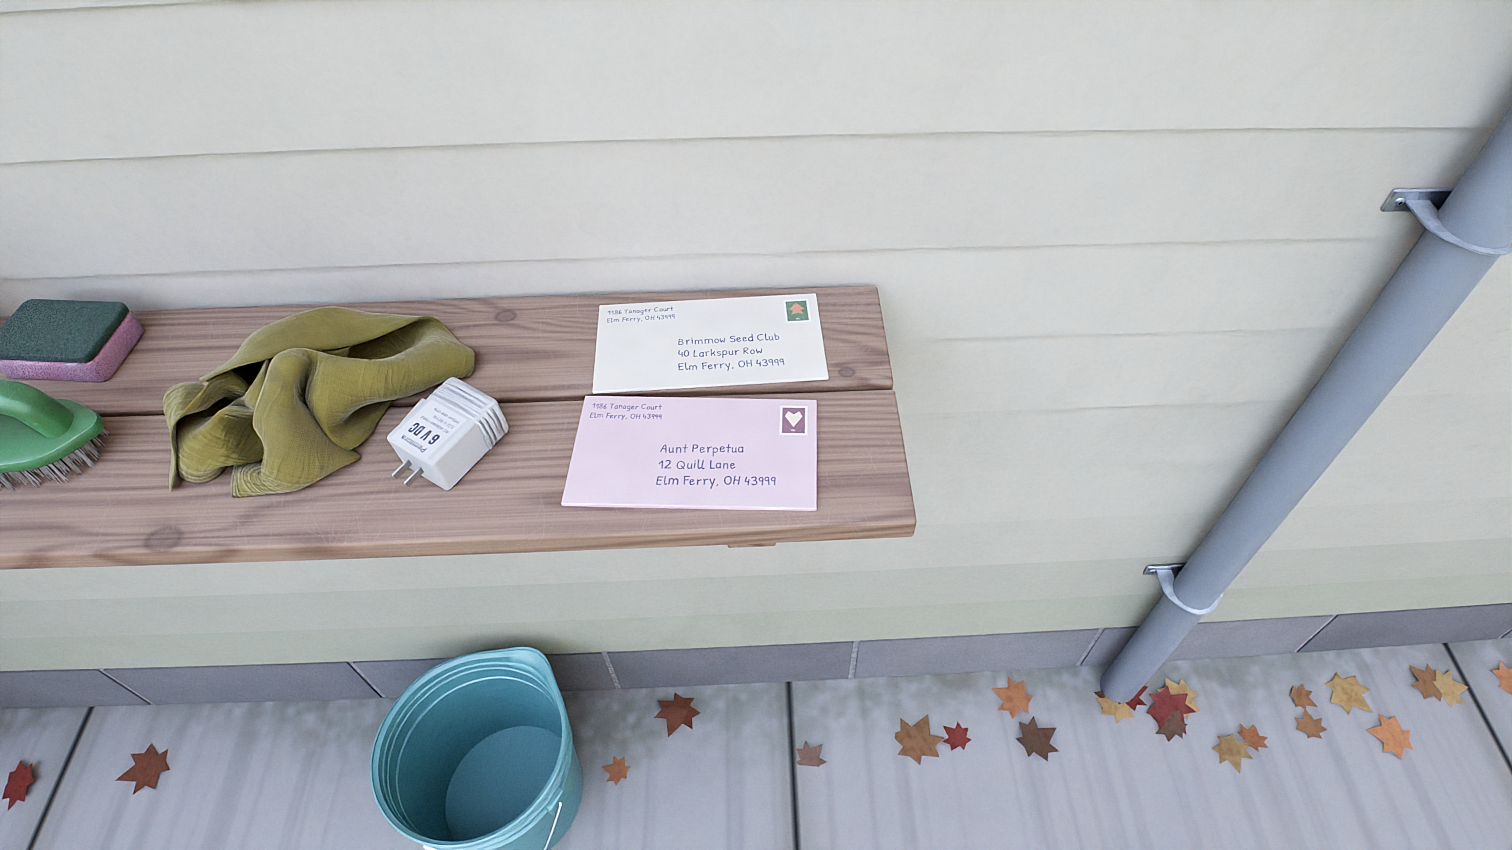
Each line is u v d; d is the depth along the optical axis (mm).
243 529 599
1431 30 606
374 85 599
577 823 1336
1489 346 885
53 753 1388
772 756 1406
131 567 1087
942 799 1364
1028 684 1486
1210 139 673
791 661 1417
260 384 606
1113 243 746
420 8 562
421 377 654
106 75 581
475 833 1319
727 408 668
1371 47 615
